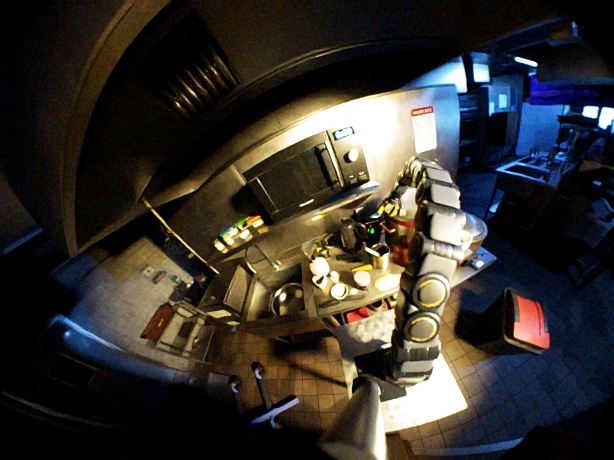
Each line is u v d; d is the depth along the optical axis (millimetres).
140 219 1508
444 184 136
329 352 1063
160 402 729
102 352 519
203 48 188
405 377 141
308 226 974
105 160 322
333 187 469
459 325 656
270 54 280
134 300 1116
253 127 987
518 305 260
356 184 462
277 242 1052
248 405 844
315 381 892
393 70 574
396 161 677
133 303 1088
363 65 610
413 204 486
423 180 157
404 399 227
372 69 625
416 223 161
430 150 603
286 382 962
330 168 424
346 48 273
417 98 411
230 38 181
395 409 216
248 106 854
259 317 940
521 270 485
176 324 1538
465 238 434
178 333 1450
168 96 286
